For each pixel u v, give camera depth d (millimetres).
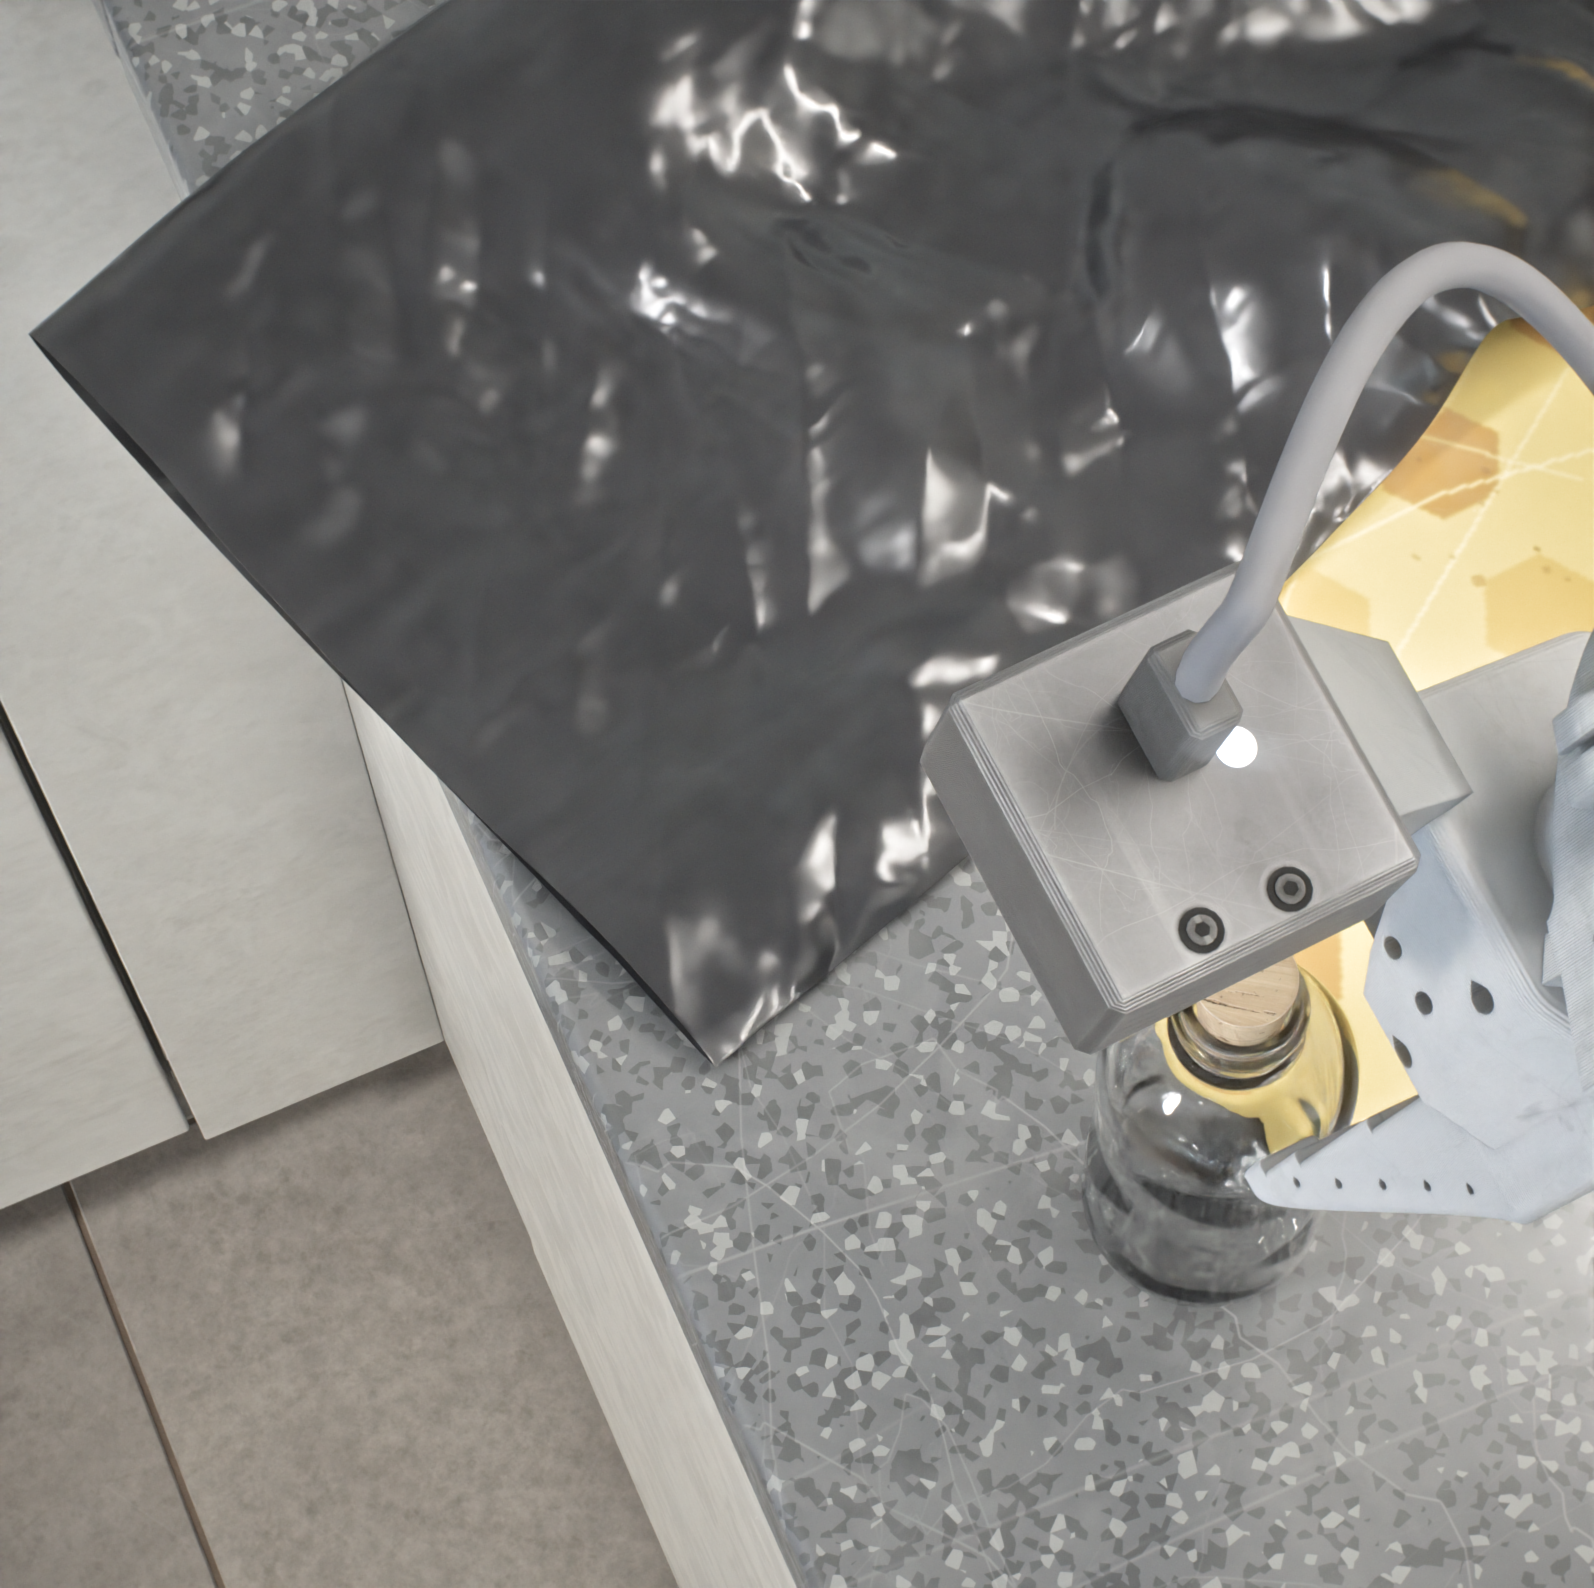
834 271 736
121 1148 1522
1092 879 461
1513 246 711
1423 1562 646
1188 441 722
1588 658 506
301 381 729
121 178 990
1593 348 472
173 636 1195
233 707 1249
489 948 1082
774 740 700
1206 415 723
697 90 739
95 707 1213
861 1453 656
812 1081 682
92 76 950
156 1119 1512
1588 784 494
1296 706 471
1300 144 730
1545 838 515
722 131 740
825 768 695
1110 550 717
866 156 746
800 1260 669
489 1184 1635
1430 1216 669
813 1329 664
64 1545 1580
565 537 720
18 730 1205
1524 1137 527
